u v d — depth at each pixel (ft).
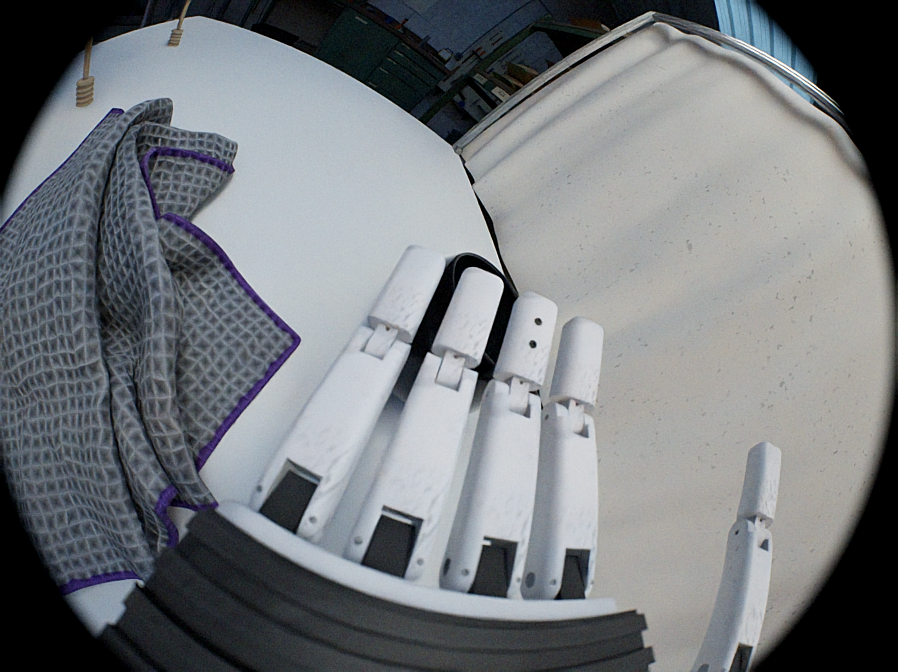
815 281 0.269
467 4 4.280
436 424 0.175
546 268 1.325
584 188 1.150
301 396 0.435
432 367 0.209
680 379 0.733
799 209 0.296
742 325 0.539
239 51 0.553
